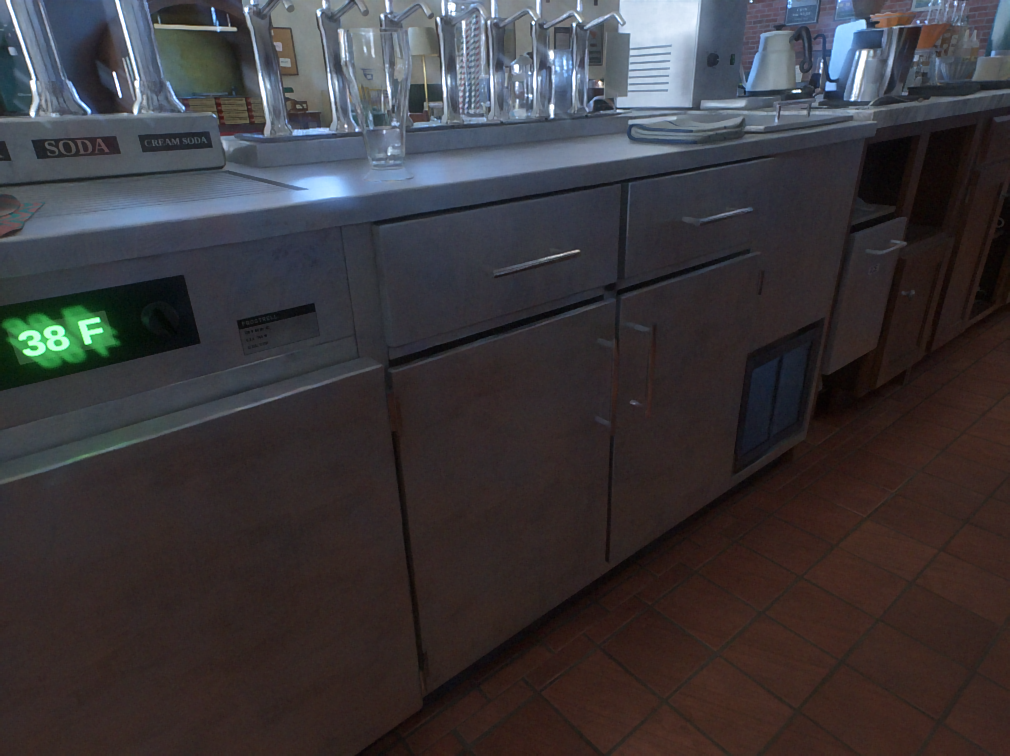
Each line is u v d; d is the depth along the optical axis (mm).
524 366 918
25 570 563
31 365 555
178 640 675
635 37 1813
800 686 1160
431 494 877
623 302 1019
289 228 642
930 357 2460
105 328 581
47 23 802
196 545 655
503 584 1041
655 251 1028
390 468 785
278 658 764
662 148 1028
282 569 730
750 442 1527
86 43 3549
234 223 607
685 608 1333
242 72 3982
